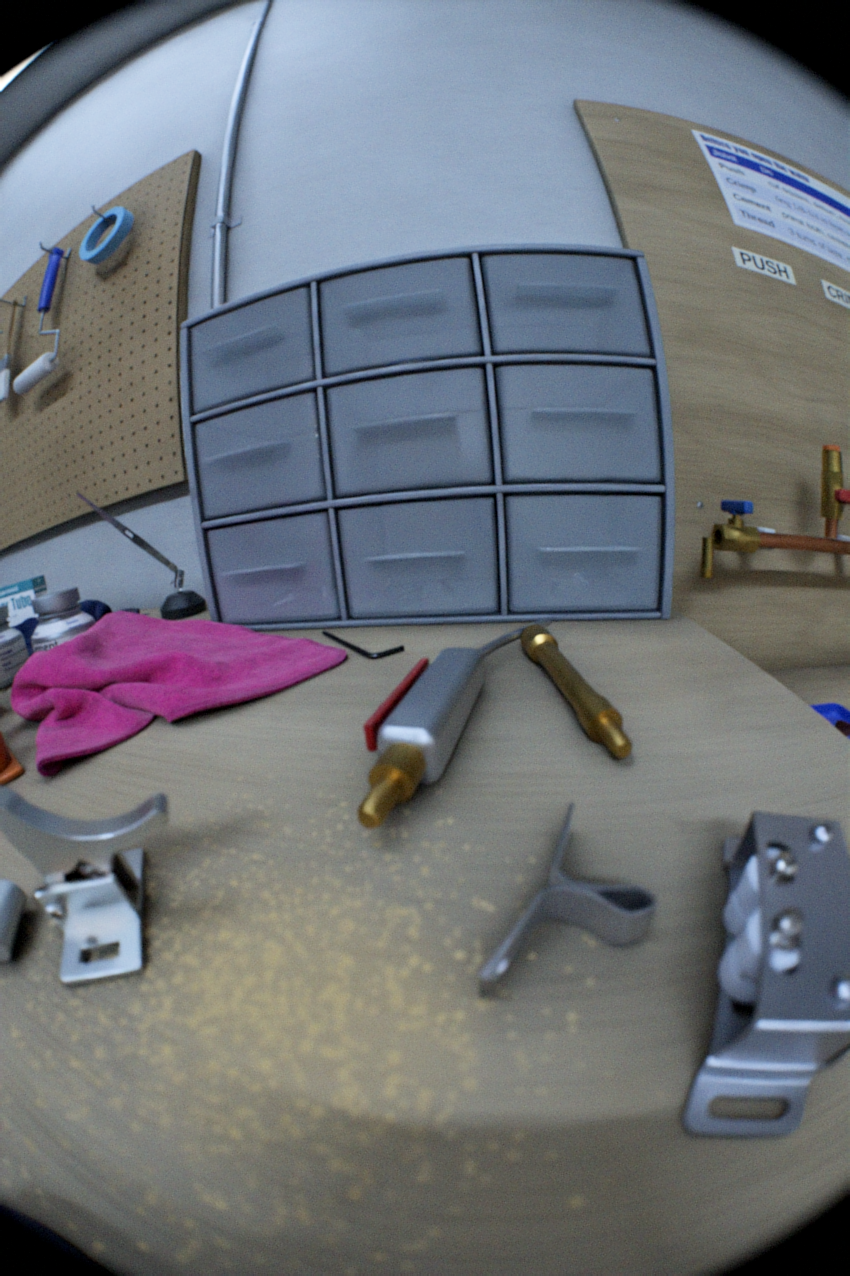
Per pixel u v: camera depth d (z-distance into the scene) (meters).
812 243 0.189
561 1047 0.050
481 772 0.140
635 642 0.246
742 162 0.162
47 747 0.148
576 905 0.076
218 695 0.199
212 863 0.103
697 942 0.064
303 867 0.103
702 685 0.179
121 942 0.069
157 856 0.104
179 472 0.455
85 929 0.070
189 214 0.329
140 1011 0.055
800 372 0.281
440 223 0.324
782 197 0.168
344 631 0.326
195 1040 0.052
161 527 0.513
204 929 0.080
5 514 0.536
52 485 0.495
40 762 0.133
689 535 0.385
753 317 0.274
